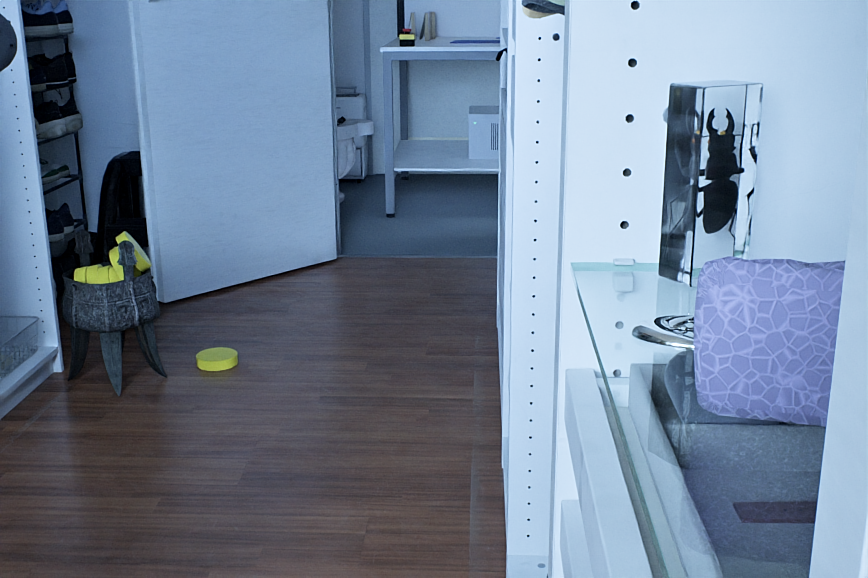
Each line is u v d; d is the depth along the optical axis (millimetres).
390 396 2716
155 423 2557
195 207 3524
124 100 3998
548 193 1614
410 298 3577
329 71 3855
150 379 2847
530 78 1563
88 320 2687
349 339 3162
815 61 574
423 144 5564
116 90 3988
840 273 364
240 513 2113
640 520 481
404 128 5717
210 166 3537
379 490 2206
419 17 5589
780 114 583
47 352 2834
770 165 592
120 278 2713
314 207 3930
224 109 3535
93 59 3958
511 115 1993
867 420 127
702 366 386
